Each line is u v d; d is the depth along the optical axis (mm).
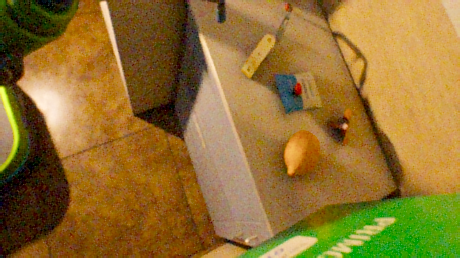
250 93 708
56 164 1309
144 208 1364
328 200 694
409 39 621
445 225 187
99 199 1322
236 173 798
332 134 742
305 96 721
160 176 1419
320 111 749
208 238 1409
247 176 710
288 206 664
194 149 1266
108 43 1510
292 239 324
